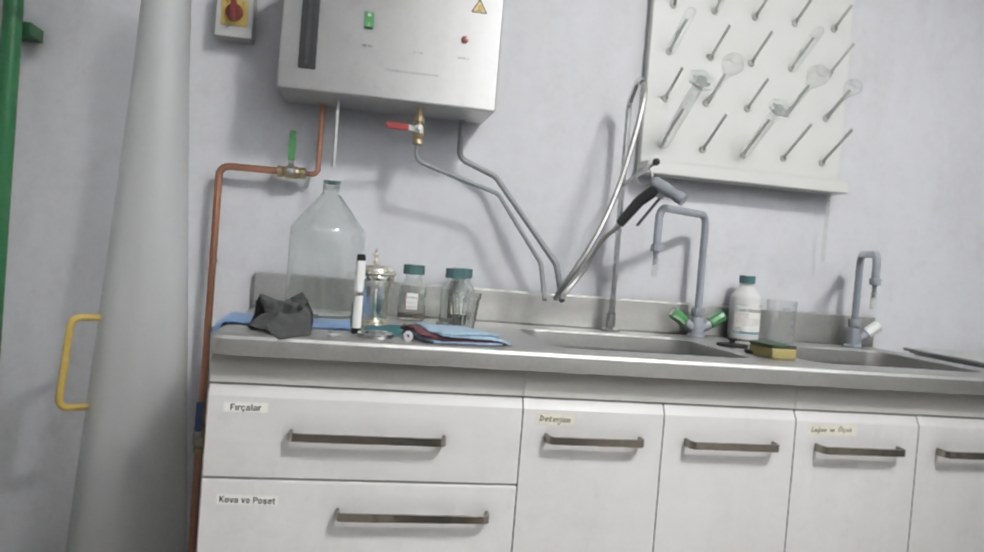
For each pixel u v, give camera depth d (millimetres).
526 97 2070
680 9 2110
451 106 1826
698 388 1576
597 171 2114
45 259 1867
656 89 2106
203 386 1888
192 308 1933
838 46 2202
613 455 1539
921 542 1677
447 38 1817
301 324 1422
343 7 1770
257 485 1414
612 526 1544
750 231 2205
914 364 2004
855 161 2258
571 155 2099
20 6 1738
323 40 1765
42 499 1885
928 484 1675
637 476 1550
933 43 2291
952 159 2317
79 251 1880
